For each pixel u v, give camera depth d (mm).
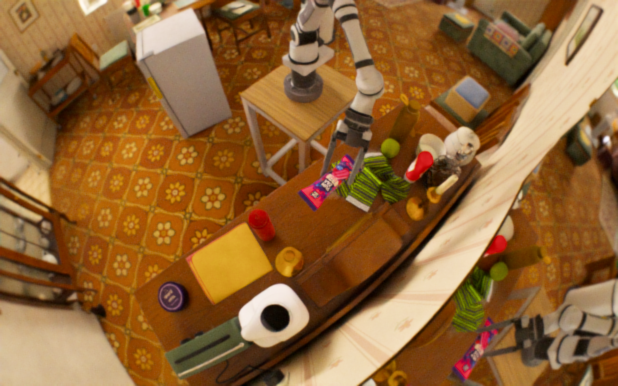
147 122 2030
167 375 1168
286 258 614
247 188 1756
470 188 845
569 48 564
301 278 674
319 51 893
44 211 1173
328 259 613
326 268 641
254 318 435
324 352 493
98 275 1430
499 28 2126
